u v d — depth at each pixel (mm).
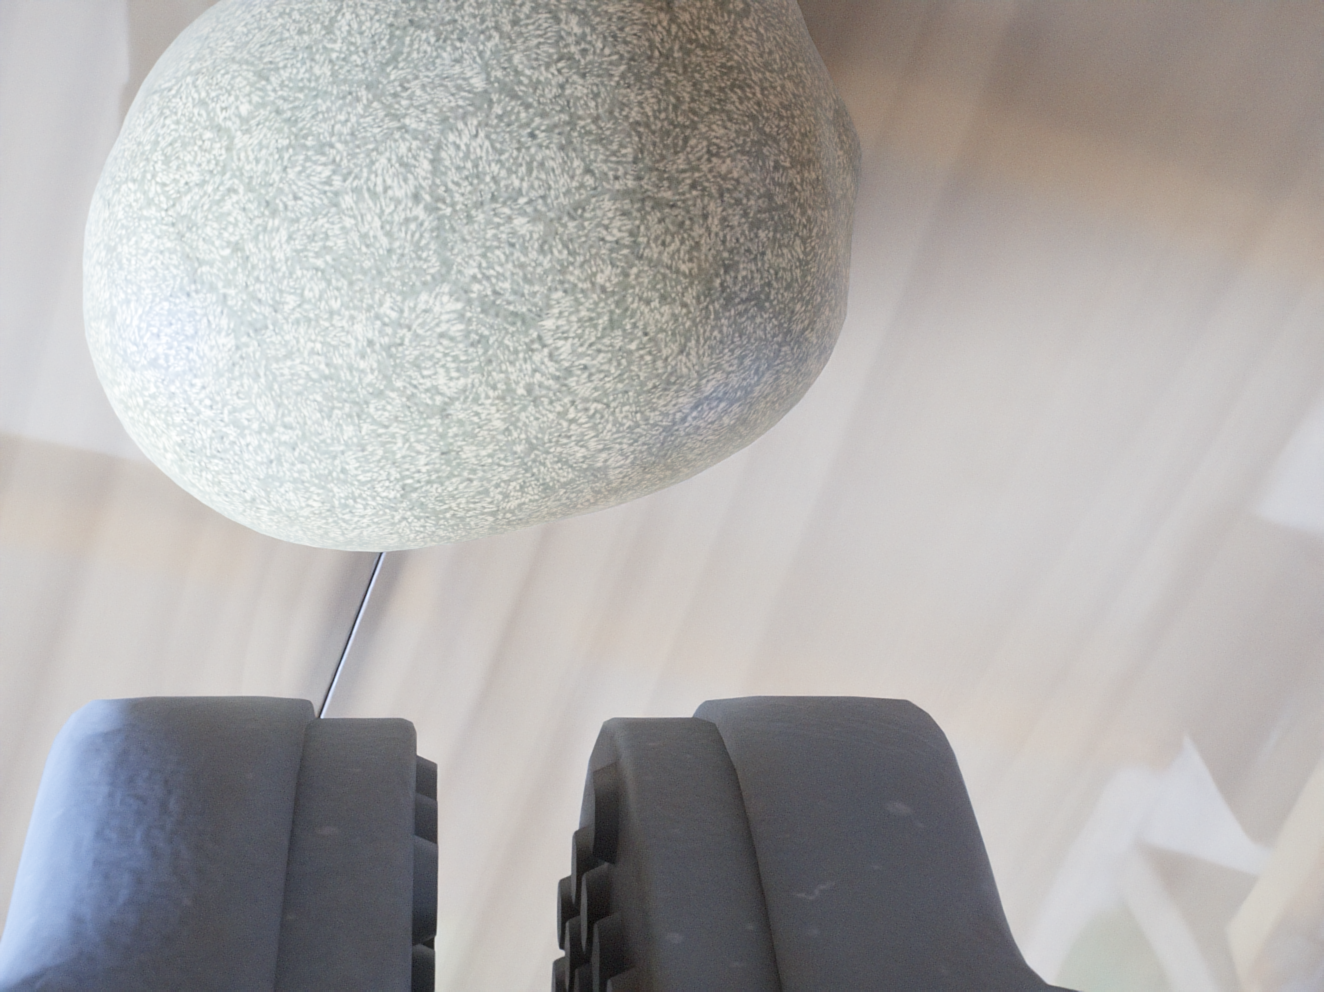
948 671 179
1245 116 160
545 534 169
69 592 167
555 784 179
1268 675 182
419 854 57
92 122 151
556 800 180
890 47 155
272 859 54
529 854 182
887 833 57
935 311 164
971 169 159
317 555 168
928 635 177
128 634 169
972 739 182
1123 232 163
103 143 152
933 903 55
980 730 181
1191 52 157
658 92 111
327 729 62
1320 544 177
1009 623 177
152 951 51
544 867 183
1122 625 178
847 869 55
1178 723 183
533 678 175
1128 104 159
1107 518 174
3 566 165
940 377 167
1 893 178
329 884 54
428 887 57
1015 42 156
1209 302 166
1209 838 189
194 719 60
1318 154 162
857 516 171
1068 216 162
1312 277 166
